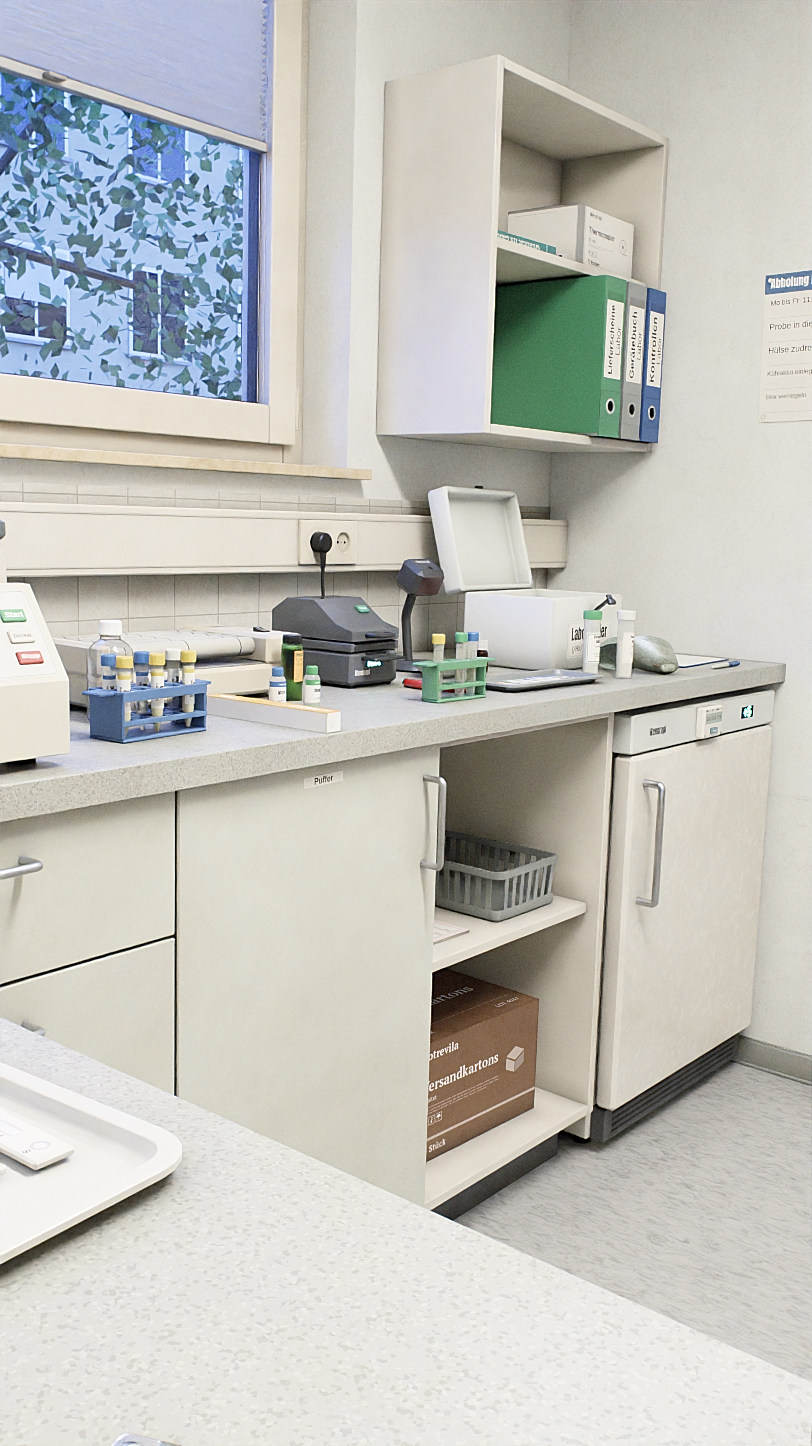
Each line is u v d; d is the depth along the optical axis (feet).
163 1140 1.864
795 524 9.004
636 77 9.413
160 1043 5.158
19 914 4.576
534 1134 7.598
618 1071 8.010
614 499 9.876
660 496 9.631
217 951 5.336
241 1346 1.472
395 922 6.215
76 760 4.854
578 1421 1.366
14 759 4.556
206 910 5.261
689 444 9.443
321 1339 1.489
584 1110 7.972
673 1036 8.534
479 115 7.841
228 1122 2.011
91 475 6.935
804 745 9.125
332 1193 1.810
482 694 6.909
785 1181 7.933
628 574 9.865
